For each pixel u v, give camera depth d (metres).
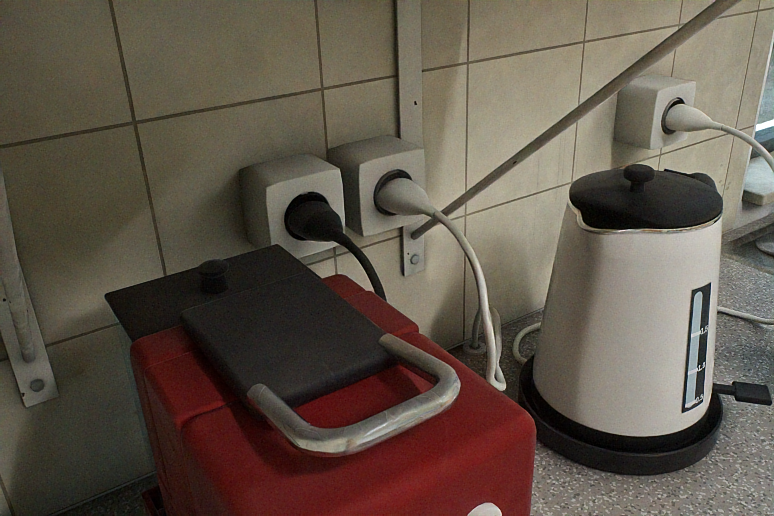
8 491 0.545
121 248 0.525
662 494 0.571
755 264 0.909
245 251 0.584
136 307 0.429
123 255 0.528
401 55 0.593
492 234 0.740
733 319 0.801
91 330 0.535
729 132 0.705
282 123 0.561
